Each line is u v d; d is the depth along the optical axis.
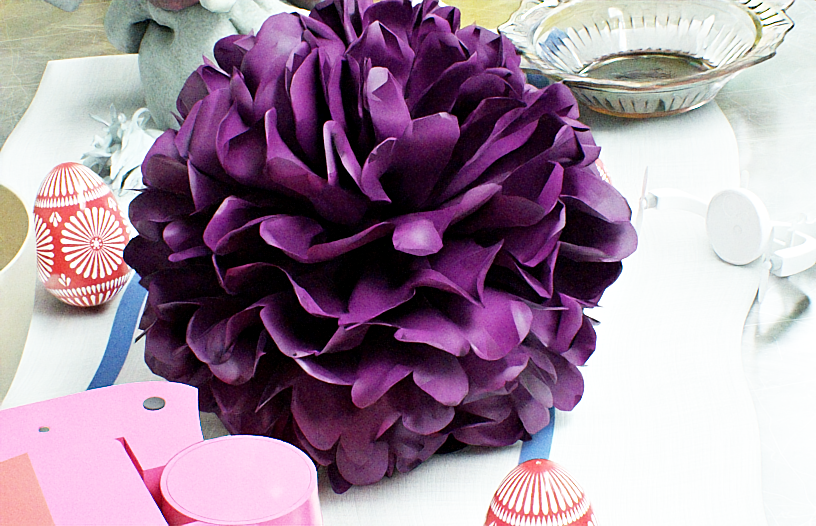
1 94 1.617
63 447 1.015
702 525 1.119
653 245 1.360
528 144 1.179
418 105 1.152
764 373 1.234
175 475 0.996
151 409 1.040
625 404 1.217
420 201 1.154
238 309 1.150
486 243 1.172
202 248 1.130
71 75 1.632
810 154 1.446
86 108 1.583
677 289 1.314
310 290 1.124
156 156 1.142
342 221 1.126
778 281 1.315
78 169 1.323
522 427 1.184
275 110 1.111
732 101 1.519
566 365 1.199
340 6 1.174
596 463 1.172
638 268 1.338
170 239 1.127
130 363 1.291
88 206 1.314
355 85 1.117
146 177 1.159
